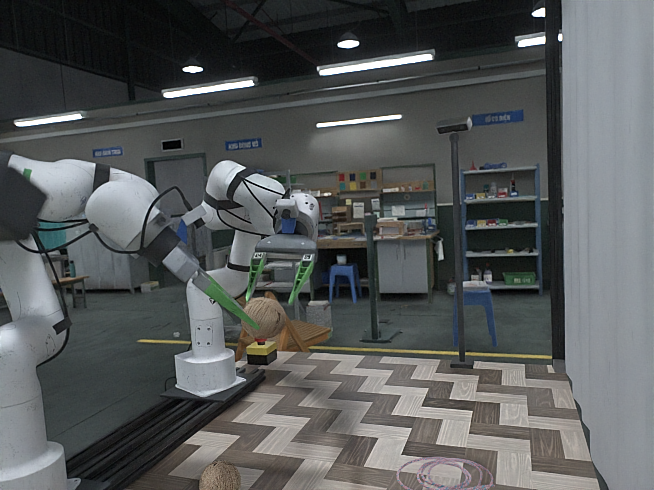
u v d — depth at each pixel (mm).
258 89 7484
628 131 575
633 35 550
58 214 725
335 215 7168
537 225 6072
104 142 8463
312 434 1056
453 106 6632
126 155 8349
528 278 6302
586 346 997
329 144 7222
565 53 1195
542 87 6275
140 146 8244
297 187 7444
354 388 1296
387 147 6962
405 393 1243
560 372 1317
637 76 544
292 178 4924
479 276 6577
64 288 7327
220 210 1158
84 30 11370
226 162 1149
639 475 593
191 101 7861
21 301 855
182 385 1263
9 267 850
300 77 7228
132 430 1083
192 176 15020
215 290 745
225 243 7923
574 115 1056
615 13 630
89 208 723
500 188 6386
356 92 7022
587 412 1012
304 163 7371
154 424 1085
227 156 7759
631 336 595
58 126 8735
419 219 6921
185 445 1041
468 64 6522
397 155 6929
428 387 1273
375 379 1350
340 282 6921
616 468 739
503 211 6566
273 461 956
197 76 15607
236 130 7666
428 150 6790
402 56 5219
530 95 6327
